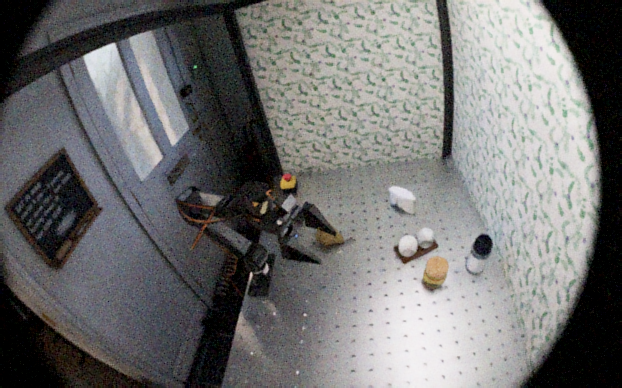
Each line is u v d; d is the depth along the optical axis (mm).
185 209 848
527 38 393
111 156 1203
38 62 230
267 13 962
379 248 945
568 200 357
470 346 552
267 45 1051
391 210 1078
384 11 894
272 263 997
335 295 839
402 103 1132
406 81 1066
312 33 999
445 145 1180
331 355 673
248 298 902
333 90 1145
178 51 1755
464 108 938
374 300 786
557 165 394
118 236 1203
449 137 1159
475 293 681
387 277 840
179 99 1826
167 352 1355
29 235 673
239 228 2590
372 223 1050
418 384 524
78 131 983
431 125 1171
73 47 294
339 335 720
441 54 956
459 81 923
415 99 1109
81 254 948
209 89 2234
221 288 1985
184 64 1866
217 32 1972
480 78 728
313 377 627
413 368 568
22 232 639
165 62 1650
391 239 962
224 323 1783
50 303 698
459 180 1102
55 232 816
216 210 751
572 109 305
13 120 610
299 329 767
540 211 480
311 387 602
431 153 1261
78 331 798
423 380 528
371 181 1256
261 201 644
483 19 570
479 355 517
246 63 1073
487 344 532
